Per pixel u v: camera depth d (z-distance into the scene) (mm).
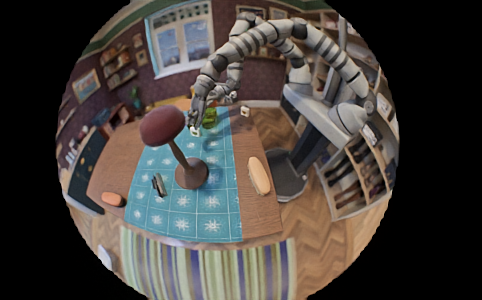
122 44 780
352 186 644
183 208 305
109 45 592
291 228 832
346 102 257
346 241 396
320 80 1020
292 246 684
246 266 612
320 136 628
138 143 515
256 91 2071
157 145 183
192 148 471
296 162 977
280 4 581
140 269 381
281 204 1039
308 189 1097
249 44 252
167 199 323
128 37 733
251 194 333
